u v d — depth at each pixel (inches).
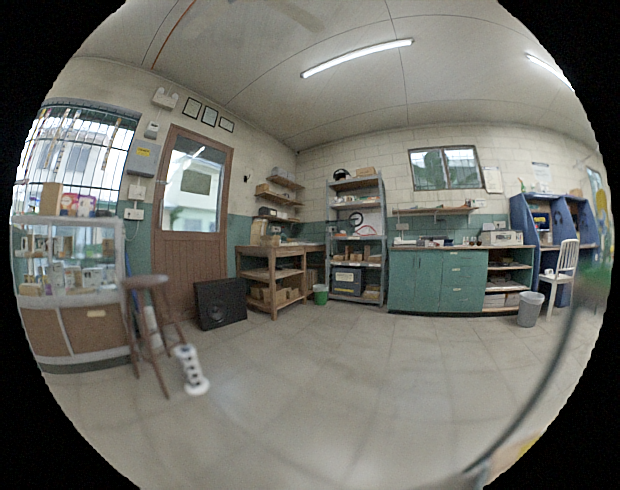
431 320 53.48
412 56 34.53
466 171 129.02
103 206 60.72
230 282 58.13
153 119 37.49
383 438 14.15
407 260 62.13
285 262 111.03
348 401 23.99
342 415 20.58
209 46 29.64
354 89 58.90
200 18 13.48
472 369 22.70
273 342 47.32
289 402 24.08
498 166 52.14
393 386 26.16
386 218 88.18
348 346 44.94
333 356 40.32
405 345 41.18
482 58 19.87
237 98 61.44
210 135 61.24
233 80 49.75
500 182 52.49
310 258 114.45
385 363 34.72
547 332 15.77
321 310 75.46
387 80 50.28
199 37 24.21
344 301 87.05
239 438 14.18
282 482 7.35
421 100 57.19
